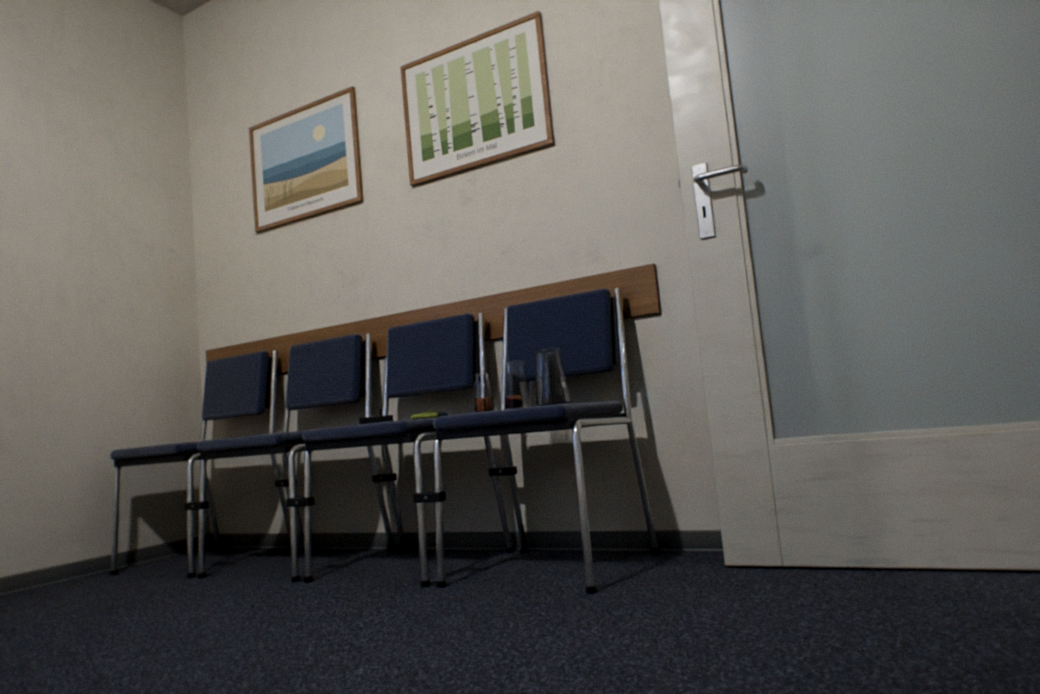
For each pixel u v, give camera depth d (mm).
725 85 2018
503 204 2630
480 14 2711
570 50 2518
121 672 1535
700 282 2028
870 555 1795
